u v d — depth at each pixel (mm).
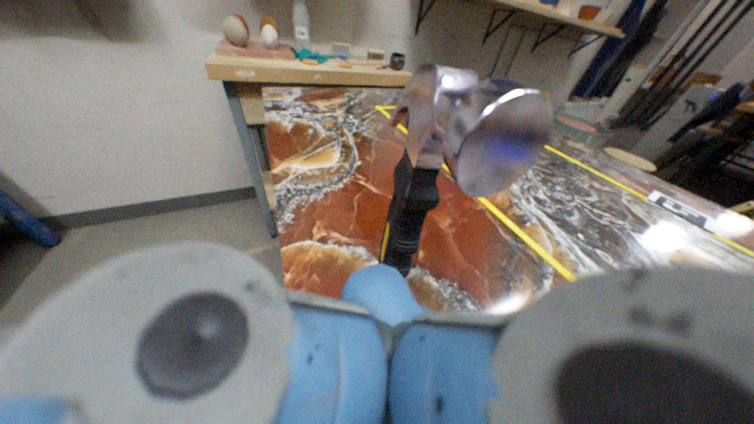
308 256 193
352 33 1065
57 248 962
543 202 313
